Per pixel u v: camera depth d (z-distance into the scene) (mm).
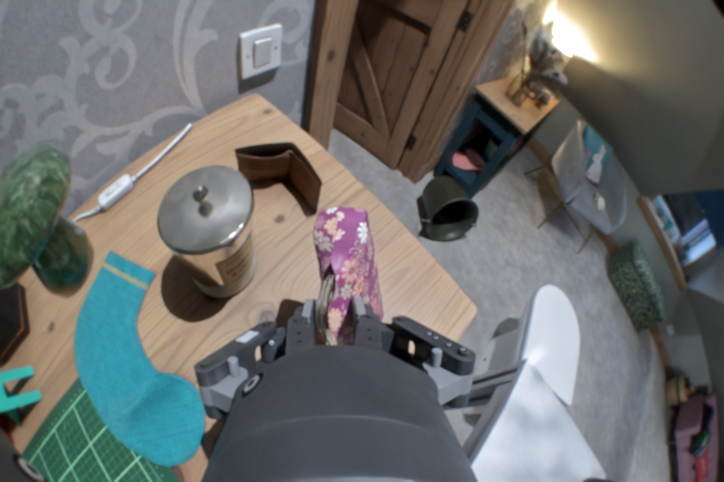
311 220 355
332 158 400
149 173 334
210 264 227
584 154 1343
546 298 1065
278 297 314
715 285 916
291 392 59
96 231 289
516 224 1821
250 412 58
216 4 248
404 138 1470
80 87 185
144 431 230
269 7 311
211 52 315
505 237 1742
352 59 1299
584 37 888
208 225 210
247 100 418
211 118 390
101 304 261
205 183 222
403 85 1248
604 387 1551
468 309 359
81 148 250
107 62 195
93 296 261
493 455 315
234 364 122
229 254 230
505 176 2001
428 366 129
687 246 1367
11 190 110
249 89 435
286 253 334
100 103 231
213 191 221
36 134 165
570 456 334
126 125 295
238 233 216
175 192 215
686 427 1276
